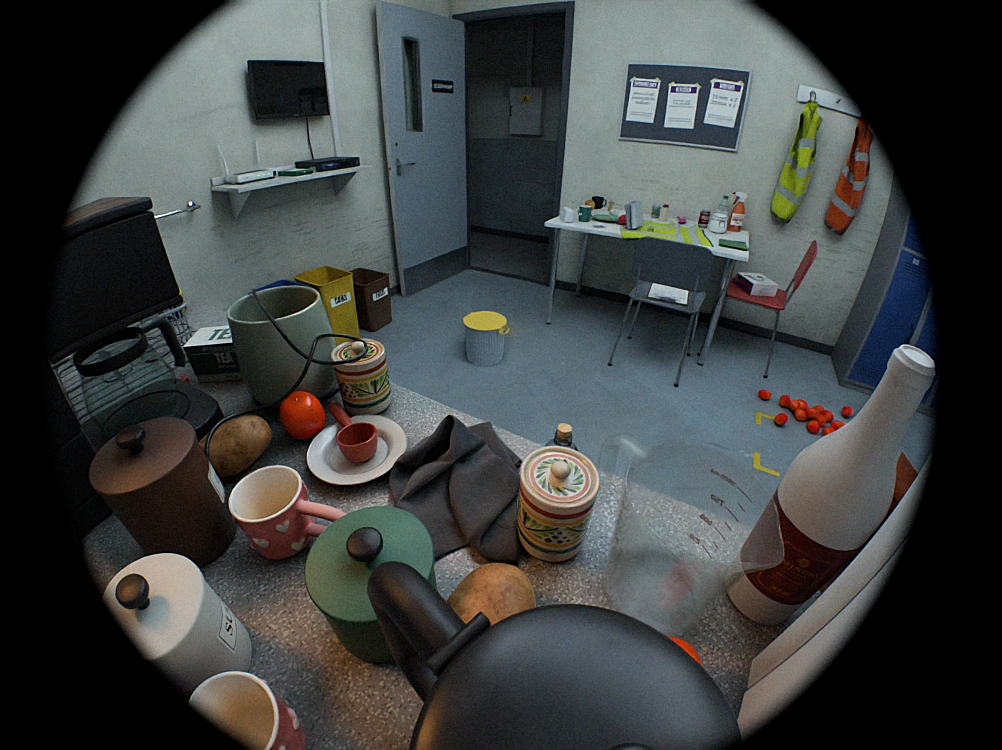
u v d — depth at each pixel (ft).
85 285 1.118
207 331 2.165
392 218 9.972
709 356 8.262
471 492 1.458
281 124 6.754
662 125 8.103
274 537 1.191
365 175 8.820
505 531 1.371
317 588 0.917
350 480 1.522
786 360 8.170
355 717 0.903
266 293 1.948
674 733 0.362
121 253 1.205
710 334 7.552
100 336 1.208
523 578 1.076
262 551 1.231
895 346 6.391
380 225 9.698
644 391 7.175
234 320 1.647
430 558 1.001
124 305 1.262
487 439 1.748
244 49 5.653
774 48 6.283
